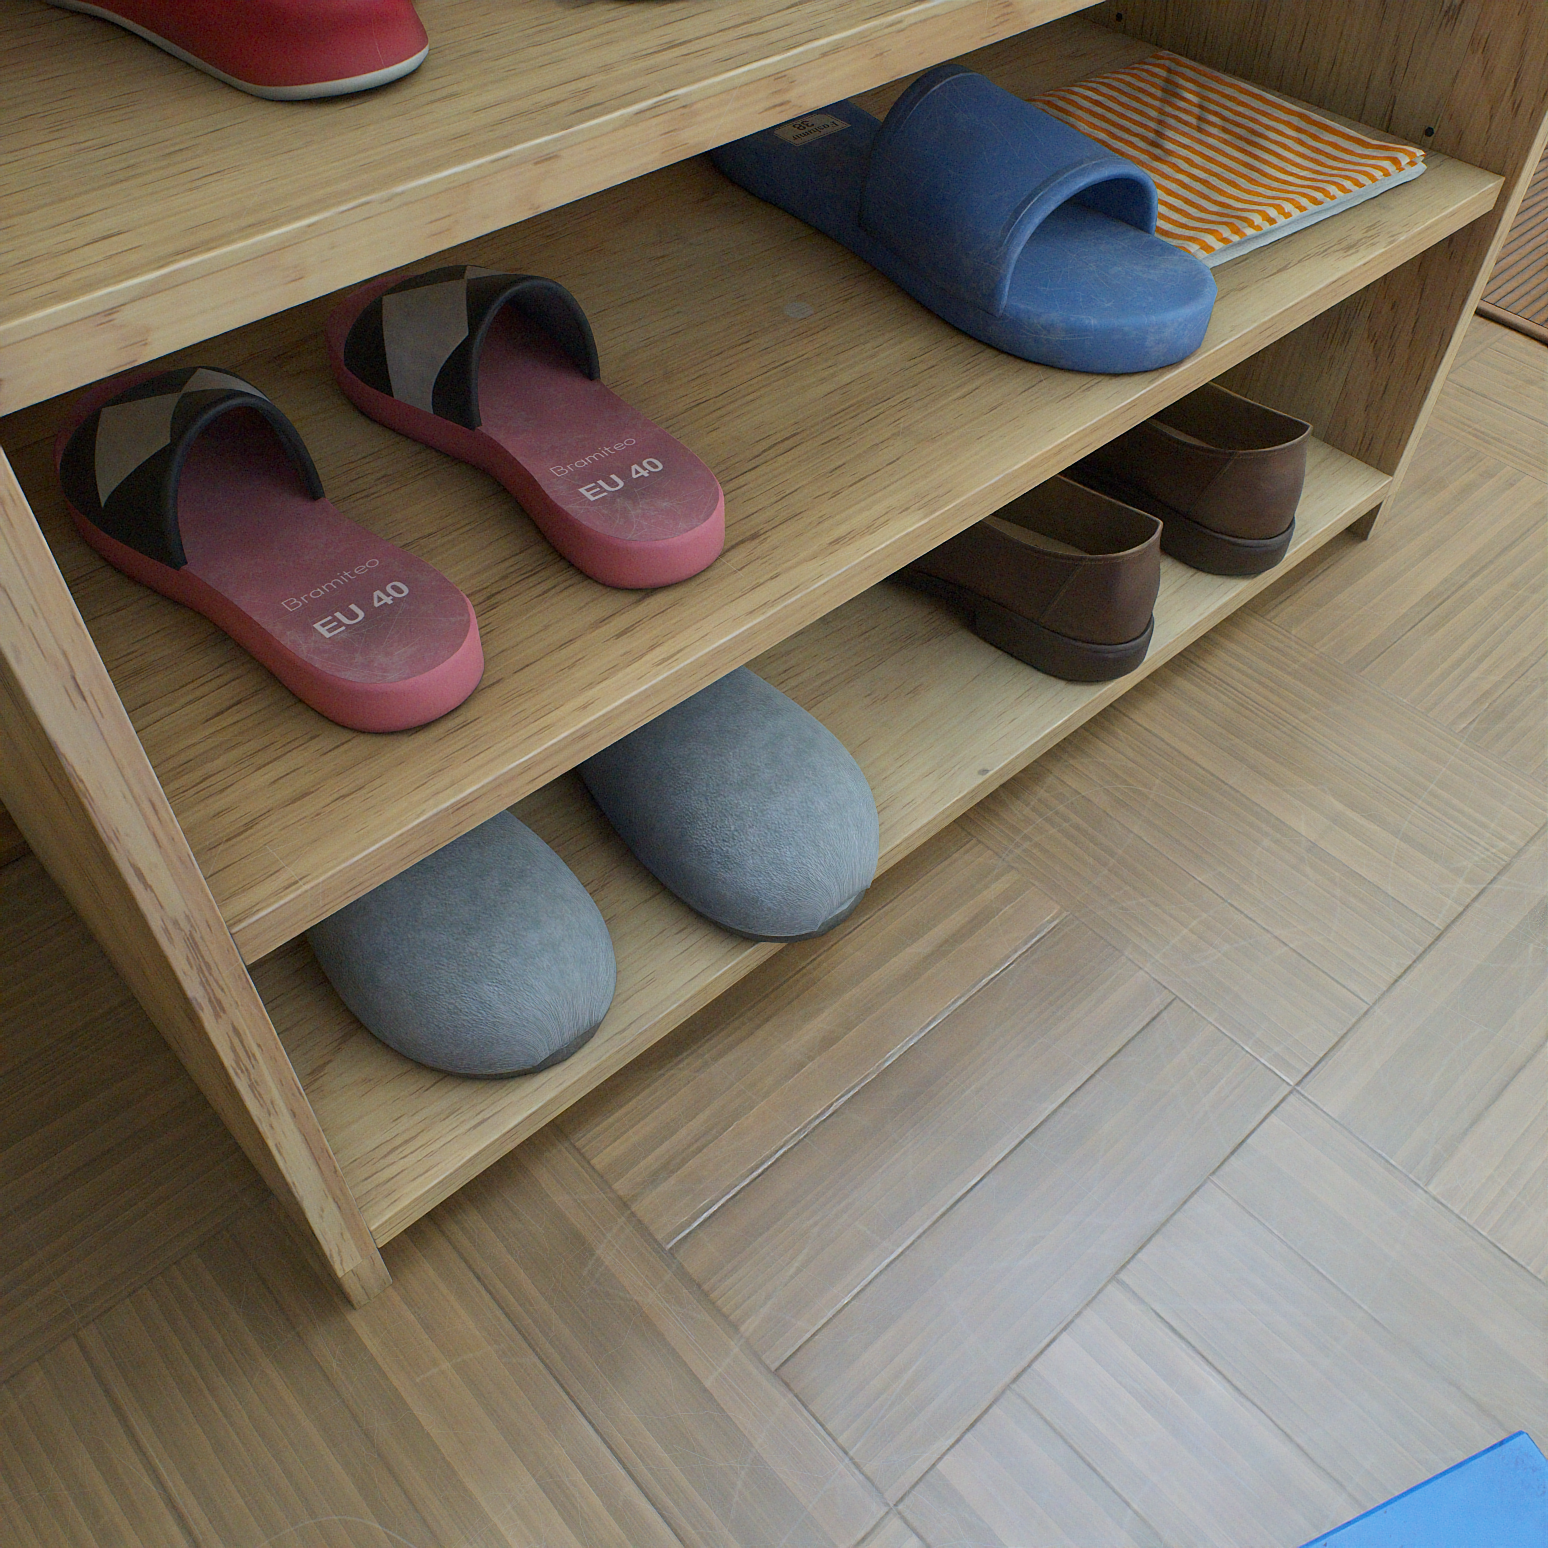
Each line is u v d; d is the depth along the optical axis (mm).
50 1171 548
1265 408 720
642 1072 582
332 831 386
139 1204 540
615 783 581
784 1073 583
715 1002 605
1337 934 635
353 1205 469
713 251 607
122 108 297
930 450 510
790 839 546
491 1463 480
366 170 280
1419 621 779
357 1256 491
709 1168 554
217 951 354
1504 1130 570
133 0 314
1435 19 657
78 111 296
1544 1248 537
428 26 330
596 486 459
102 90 303
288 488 461
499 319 535
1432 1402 498
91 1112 566
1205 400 749
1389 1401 498
